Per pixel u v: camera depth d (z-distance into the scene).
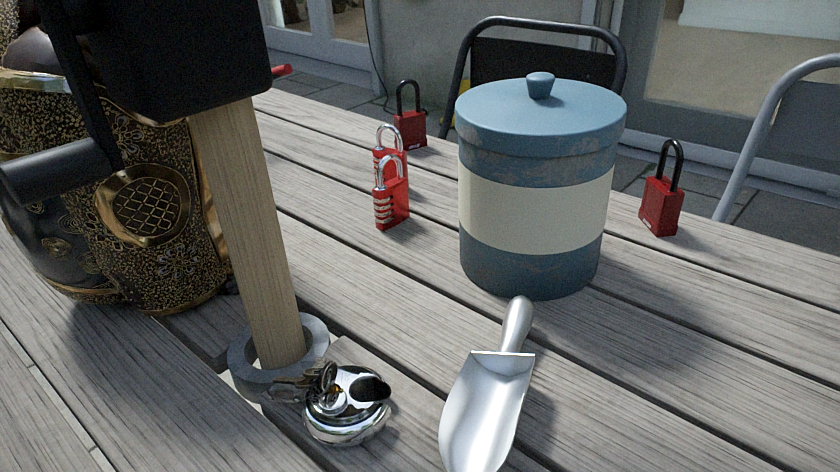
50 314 0.481
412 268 0.515
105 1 0.252
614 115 0.405
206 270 0.455
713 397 0.376
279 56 4.067
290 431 0.375
